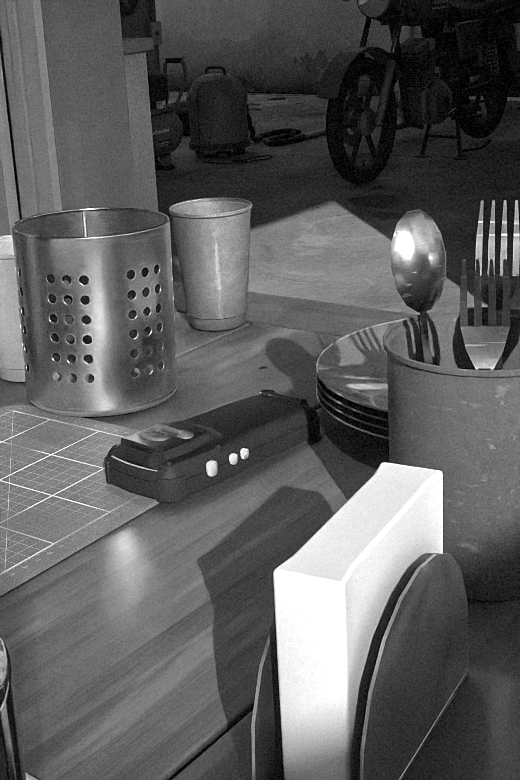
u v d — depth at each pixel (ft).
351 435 2.857
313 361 3.375
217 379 3.275
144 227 3.214
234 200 3.731
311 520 2.444
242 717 1.844
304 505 2.512
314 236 16.040
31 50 10.823
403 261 2.179
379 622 1.595
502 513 2.036
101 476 2.678
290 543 2.355
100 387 2.988
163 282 3.022
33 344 3.017
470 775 1.665
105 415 3.020
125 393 3.010
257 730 1.585
